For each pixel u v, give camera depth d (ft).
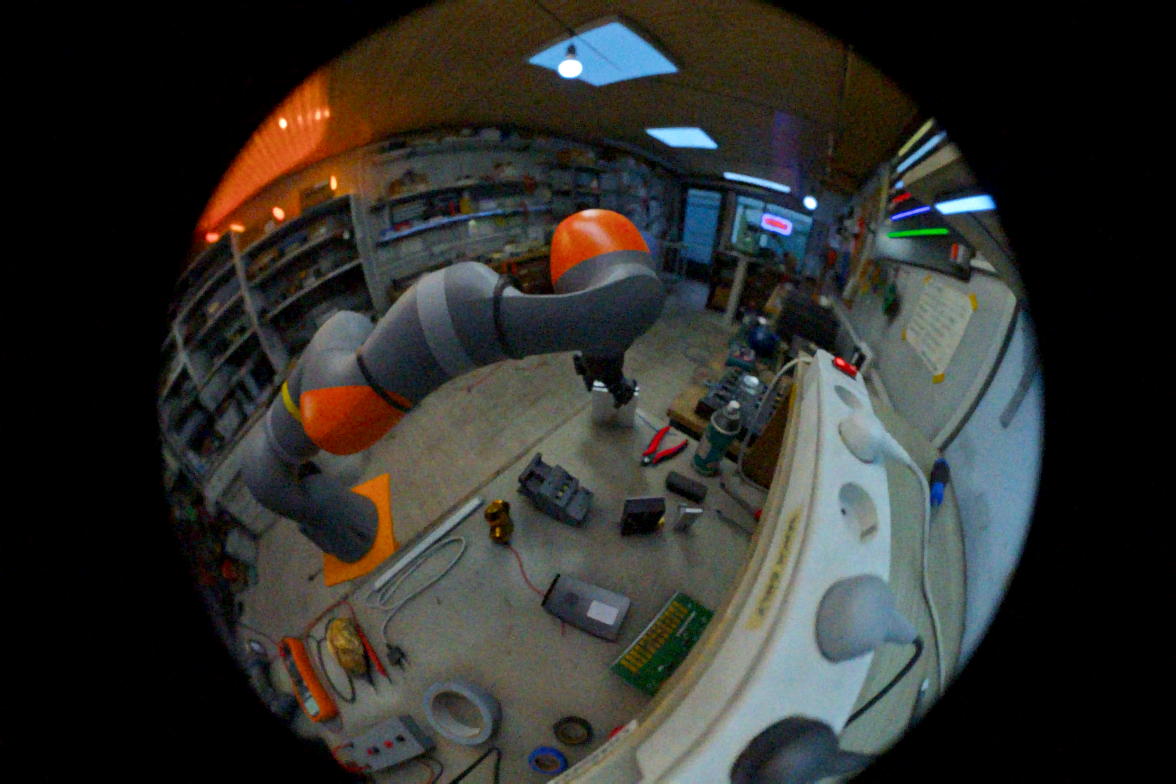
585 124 4.733
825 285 5.787
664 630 0.907
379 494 1.917
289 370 2.899
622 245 0.764
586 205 7.937
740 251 7.822
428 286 0.673
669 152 7.013
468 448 4.919
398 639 0.711
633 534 1.348
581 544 1.298
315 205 1.656
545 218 8.123
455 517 1.312
